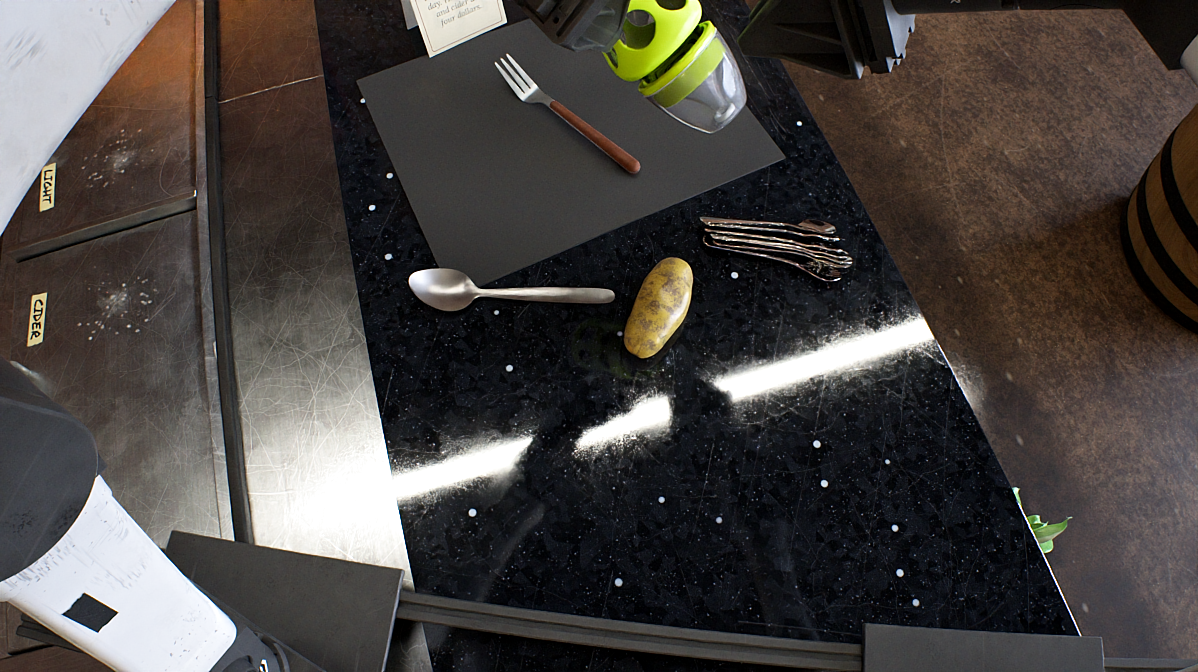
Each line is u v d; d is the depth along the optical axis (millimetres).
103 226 977
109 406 875
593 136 725
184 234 989
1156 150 2132
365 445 616
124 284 953
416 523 574
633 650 520
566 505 583
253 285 683
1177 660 507
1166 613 1526
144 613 307
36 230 992
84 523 239
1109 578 1565
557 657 532
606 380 630
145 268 965
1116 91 2238
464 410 617
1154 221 1775
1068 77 2257
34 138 171
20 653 745
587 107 761
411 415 614
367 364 649
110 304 939
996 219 1998
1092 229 1991
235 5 857
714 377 633
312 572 531
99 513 247
